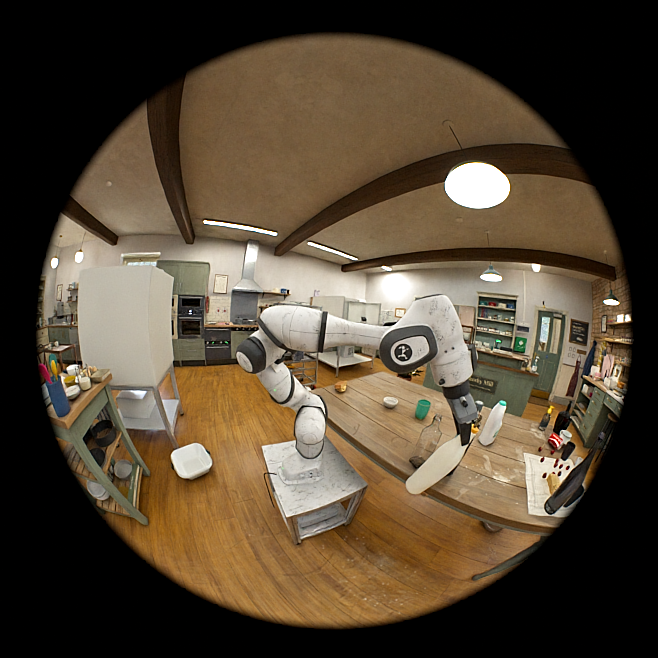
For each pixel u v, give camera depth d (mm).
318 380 3140
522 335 2266
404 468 457
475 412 211
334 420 779
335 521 564
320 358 3856
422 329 266
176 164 594
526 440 360
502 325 2656
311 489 502
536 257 1267
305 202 1990
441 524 462
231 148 770
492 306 2714
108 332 445
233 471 902
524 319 2203
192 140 448
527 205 663
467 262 3058
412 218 2056
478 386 1698
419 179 1029
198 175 980
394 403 943
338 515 611
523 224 984
